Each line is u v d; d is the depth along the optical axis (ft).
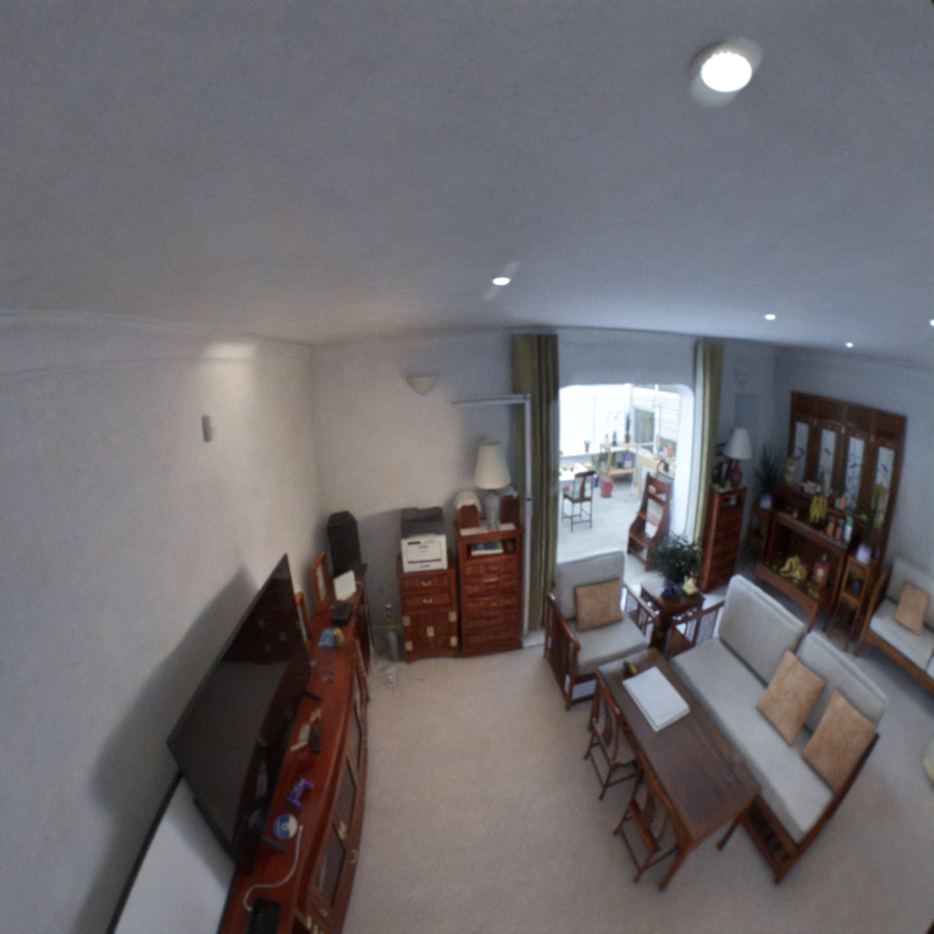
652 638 8.421
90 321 2.037
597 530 18.702
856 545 6.724
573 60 0.831
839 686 3.299
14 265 0.726
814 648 4.280
